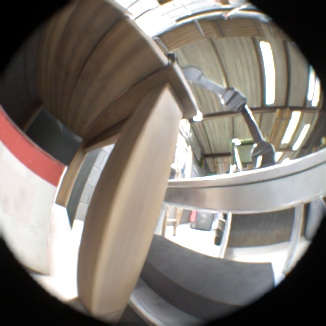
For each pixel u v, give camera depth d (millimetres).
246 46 725
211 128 3485
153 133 96
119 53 101
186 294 66
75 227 507
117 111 228
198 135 4090
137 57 107
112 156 93
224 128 3229
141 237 71
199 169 4087
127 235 60
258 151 249
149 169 88
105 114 247
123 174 68
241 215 694
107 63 118
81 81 152
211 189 145
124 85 159
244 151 1970
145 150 86
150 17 216
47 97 197
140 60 112
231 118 2753
